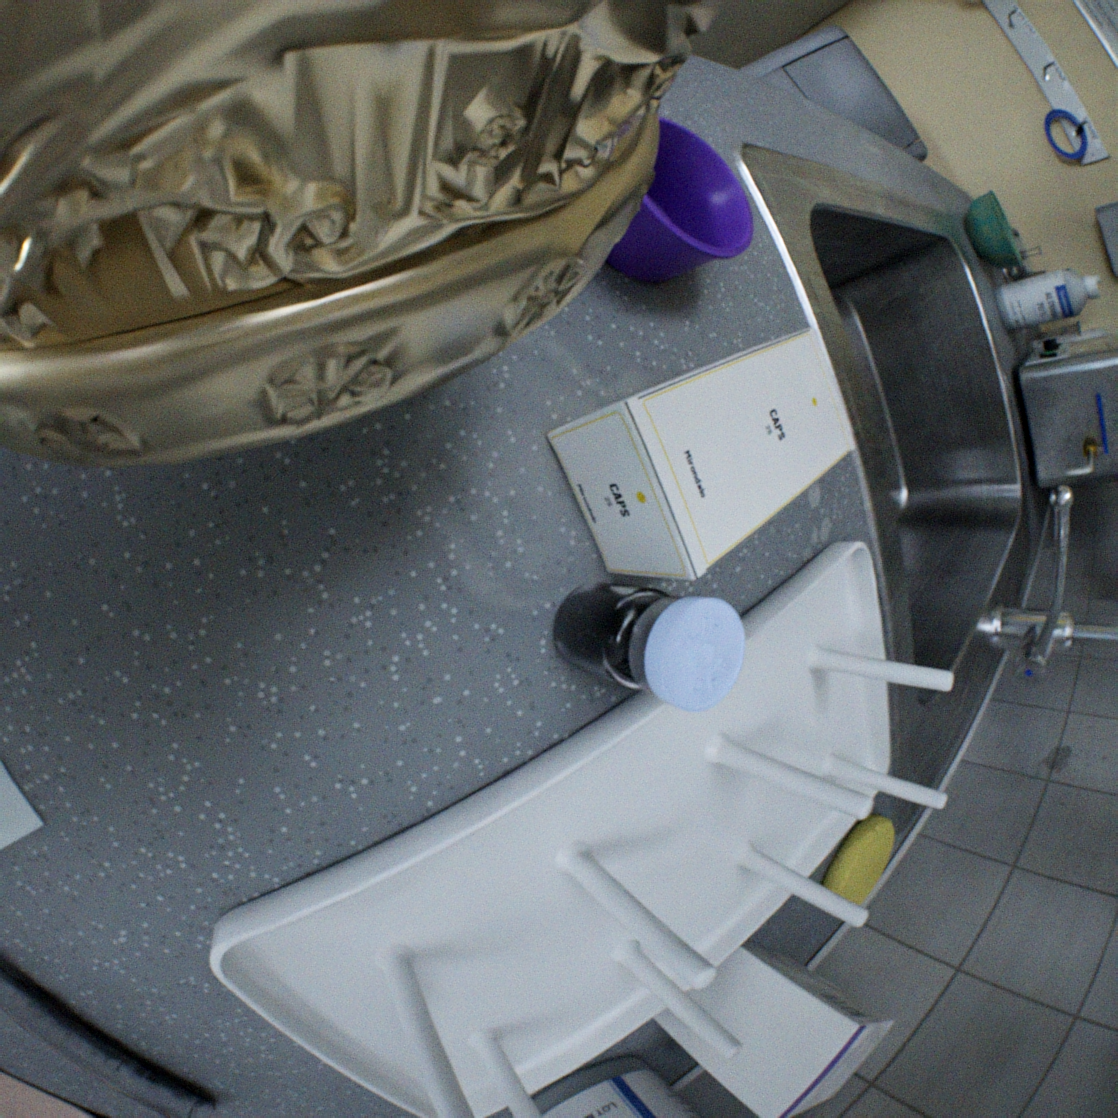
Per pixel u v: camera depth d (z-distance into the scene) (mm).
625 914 110
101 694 91
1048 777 248
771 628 186
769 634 185
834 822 212
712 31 868
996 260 433
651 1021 170
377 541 124
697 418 120
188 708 101
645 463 114
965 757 330
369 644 123
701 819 170
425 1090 114
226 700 106
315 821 114
